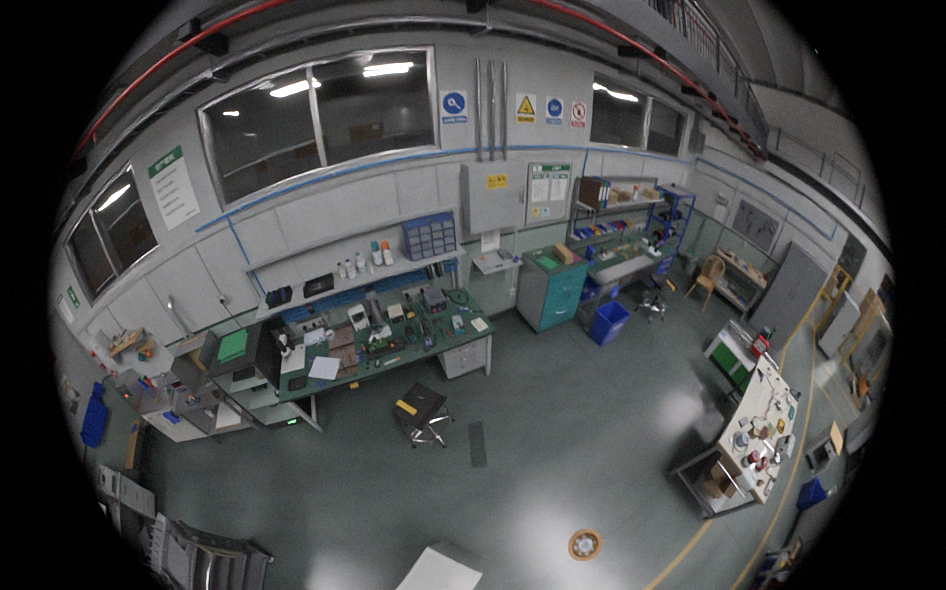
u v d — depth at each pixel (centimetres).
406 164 179.7
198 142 88.2
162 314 127.8
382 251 196.6
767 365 144.5
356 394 256.5
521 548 138.9
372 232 203.0
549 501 169.2
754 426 106.1
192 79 48.0
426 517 162.6
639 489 161.0
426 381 271.4
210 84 67.8
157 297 117.7
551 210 268.3
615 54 168.0
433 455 208.1
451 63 141.2
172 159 79.5
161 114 50.5
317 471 184.9
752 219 264.8
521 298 322.7
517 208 231.6
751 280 270.4
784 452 68.4
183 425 147.4
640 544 119.1
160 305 123.3
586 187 250.6
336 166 161.0
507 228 260.8
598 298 282.9
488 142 195.9
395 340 216.0
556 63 164.1
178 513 82.8
